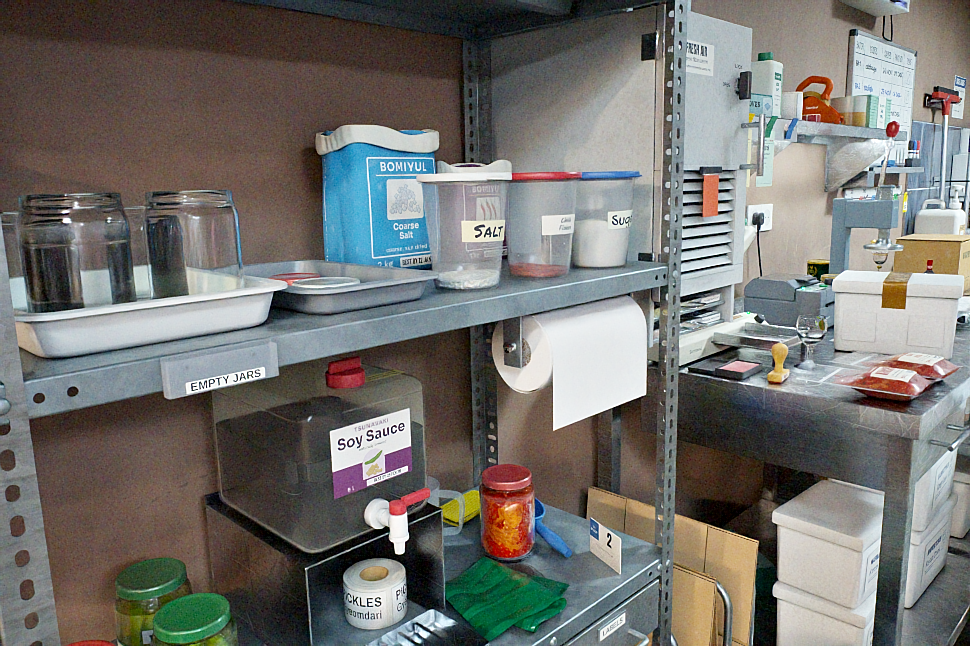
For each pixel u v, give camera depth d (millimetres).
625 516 1696
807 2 2429
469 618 1043
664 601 1234
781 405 1446
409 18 1267
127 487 1041
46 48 911
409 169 1090
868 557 1569
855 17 2735
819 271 2451
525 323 1003
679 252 1142
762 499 2521
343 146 1033
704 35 1233
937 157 3658
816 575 1619
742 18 2134
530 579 1113
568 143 1308
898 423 1300
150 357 591
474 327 1466
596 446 1851
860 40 2749
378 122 1275
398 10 1249
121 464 1032
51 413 543
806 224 2625
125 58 976
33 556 543
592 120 1266
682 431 1682
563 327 1008
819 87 2573
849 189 2856
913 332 1655
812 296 1947
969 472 2178
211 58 1057
